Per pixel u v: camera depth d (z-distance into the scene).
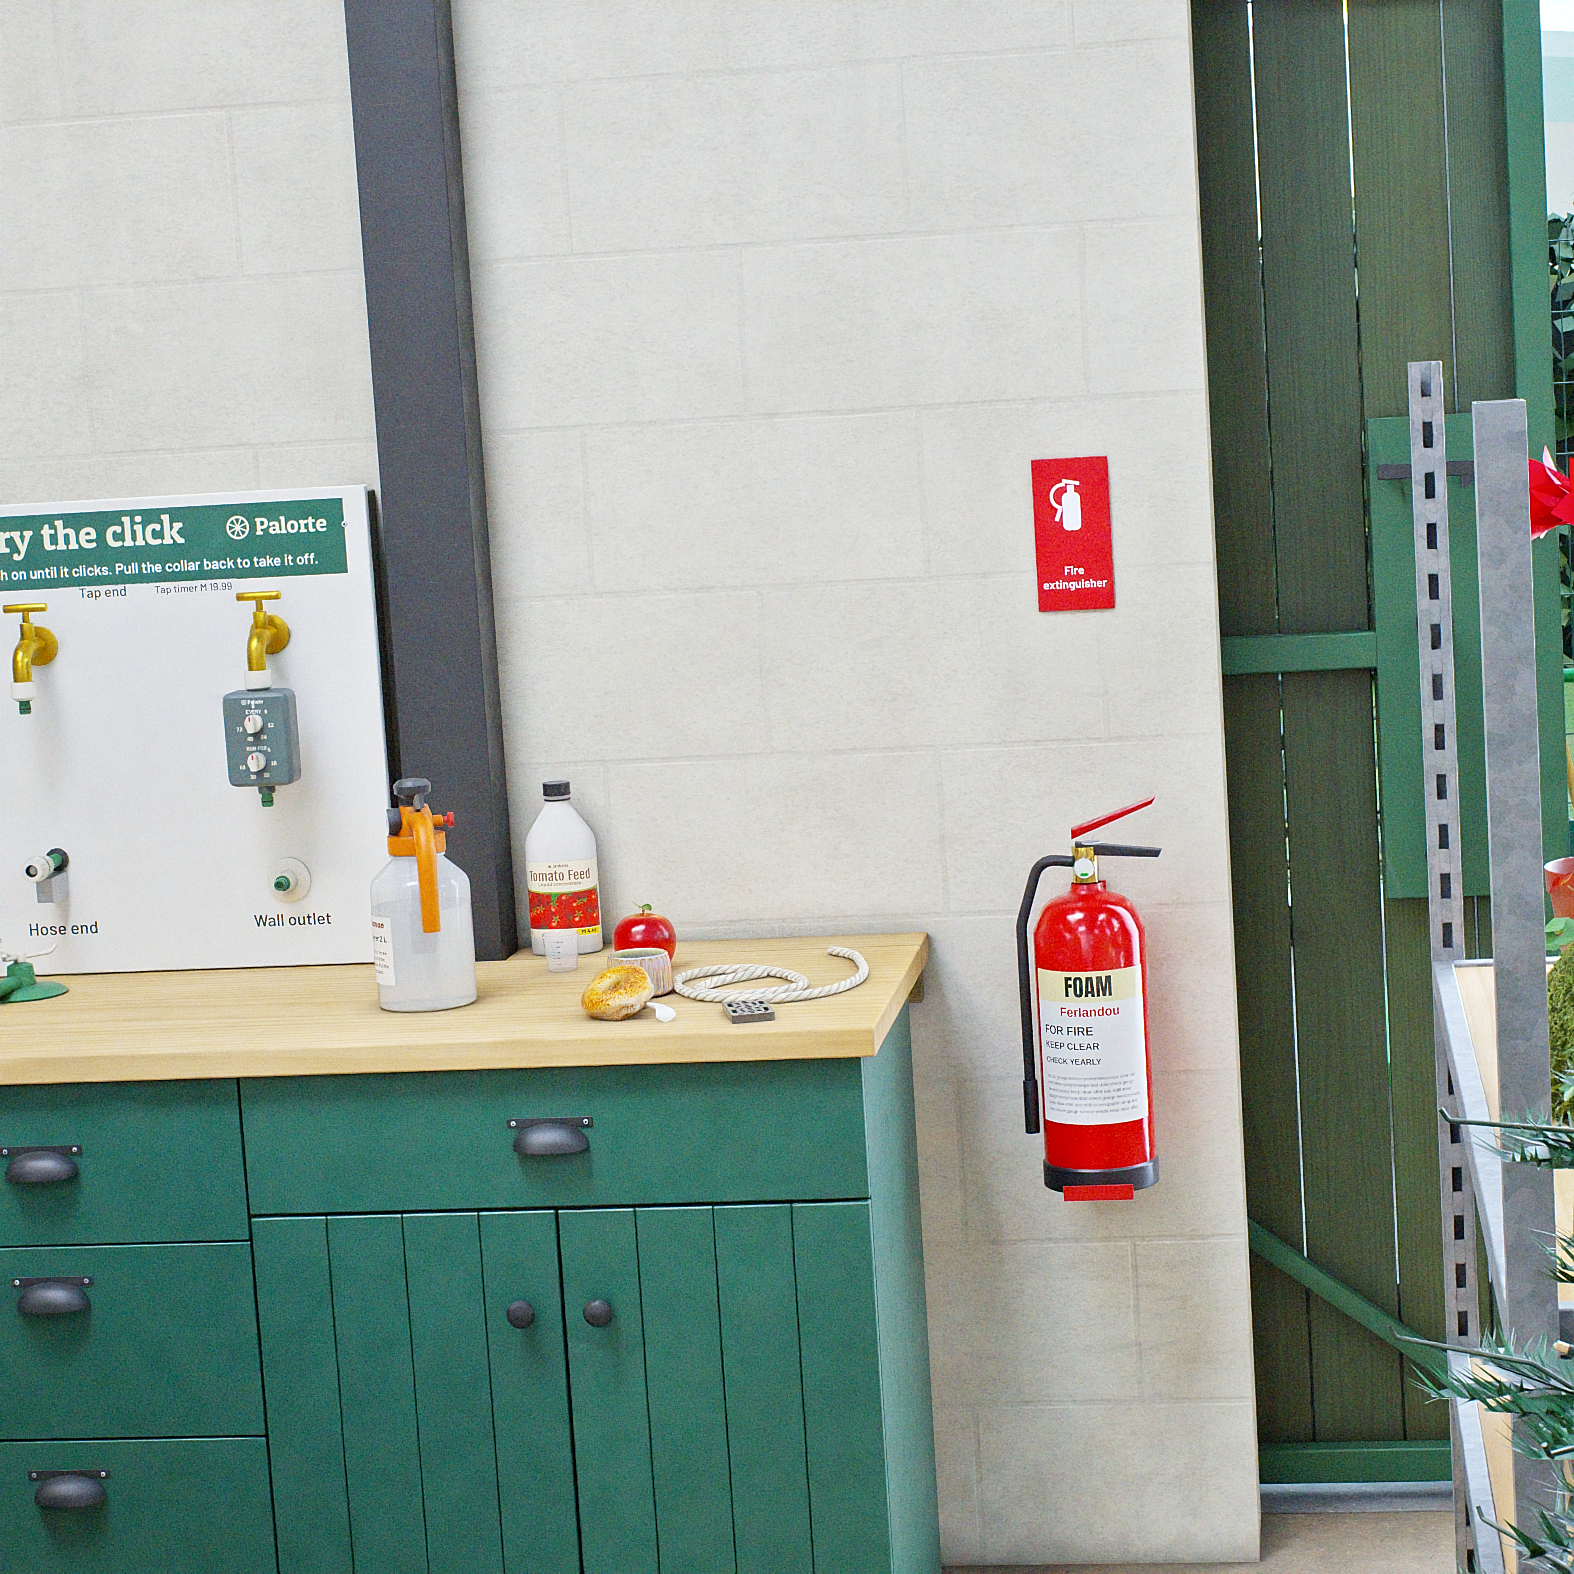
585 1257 4.363
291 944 4.915
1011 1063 4.903
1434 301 4.968
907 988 4.618
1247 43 4.957
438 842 4.537
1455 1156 3.694
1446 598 3.622
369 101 4.750
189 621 4.876
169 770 4.907
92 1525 4.495
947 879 4.882
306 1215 4.413
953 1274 4.953
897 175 4.769
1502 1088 2.357
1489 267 4.953
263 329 4.912
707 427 4.847
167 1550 4.485
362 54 4.744
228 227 4.900
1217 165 4.984
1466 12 4.913
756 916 4.925
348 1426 4.432
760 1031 4.278
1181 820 4.829
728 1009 4.367
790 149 4.784
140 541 4.870
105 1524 4.492
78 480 4.974
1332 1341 5.177
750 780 4.901
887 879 4.894
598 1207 4.363
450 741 4.848
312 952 4.913
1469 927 5.073
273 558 4.848
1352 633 5.005
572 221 4.835
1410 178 4.951
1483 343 4.967
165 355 4.935
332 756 4.873
